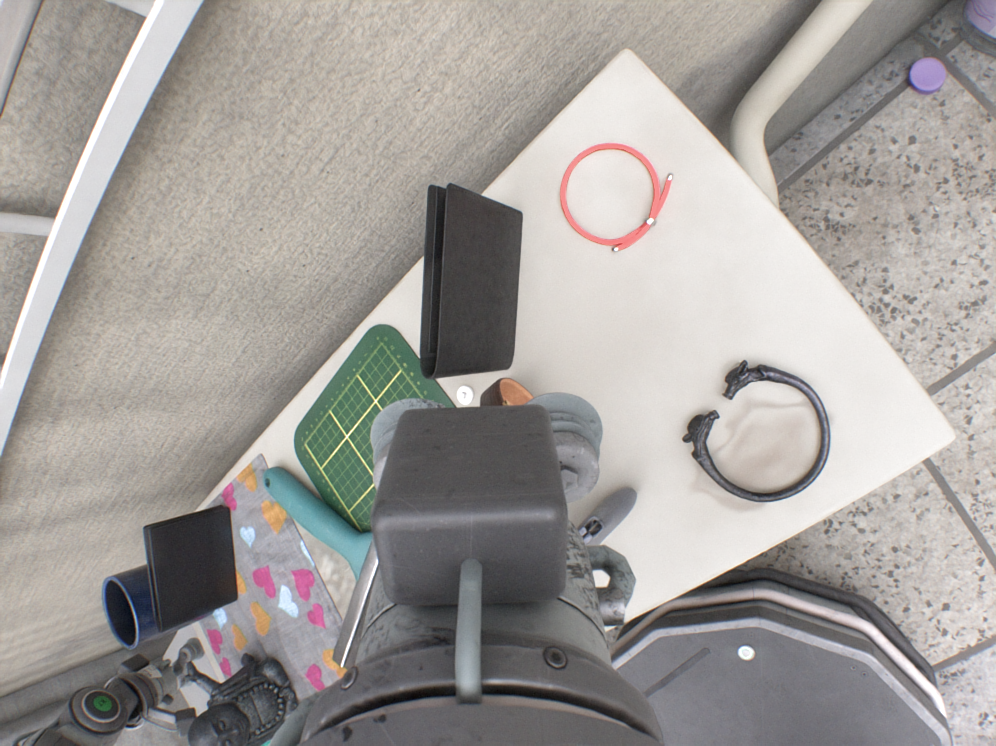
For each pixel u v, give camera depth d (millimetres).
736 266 326
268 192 356
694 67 515
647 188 350
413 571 89
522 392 391
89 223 271
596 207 368
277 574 562
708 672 717
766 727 679
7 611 685
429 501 86
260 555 575
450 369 338
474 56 354
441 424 108
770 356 320
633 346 362
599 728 67
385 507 86
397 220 468
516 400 395
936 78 722
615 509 315
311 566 533
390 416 184
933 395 772
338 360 497
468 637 73
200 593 560
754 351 324
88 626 986
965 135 722
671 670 743
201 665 926
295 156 343
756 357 324
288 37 269
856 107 796
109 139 239
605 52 424
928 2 680
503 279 380
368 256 490
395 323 461
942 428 275
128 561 803
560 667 77
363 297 547
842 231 824
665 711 750
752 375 317
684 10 428
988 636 735
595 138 365
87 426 452
